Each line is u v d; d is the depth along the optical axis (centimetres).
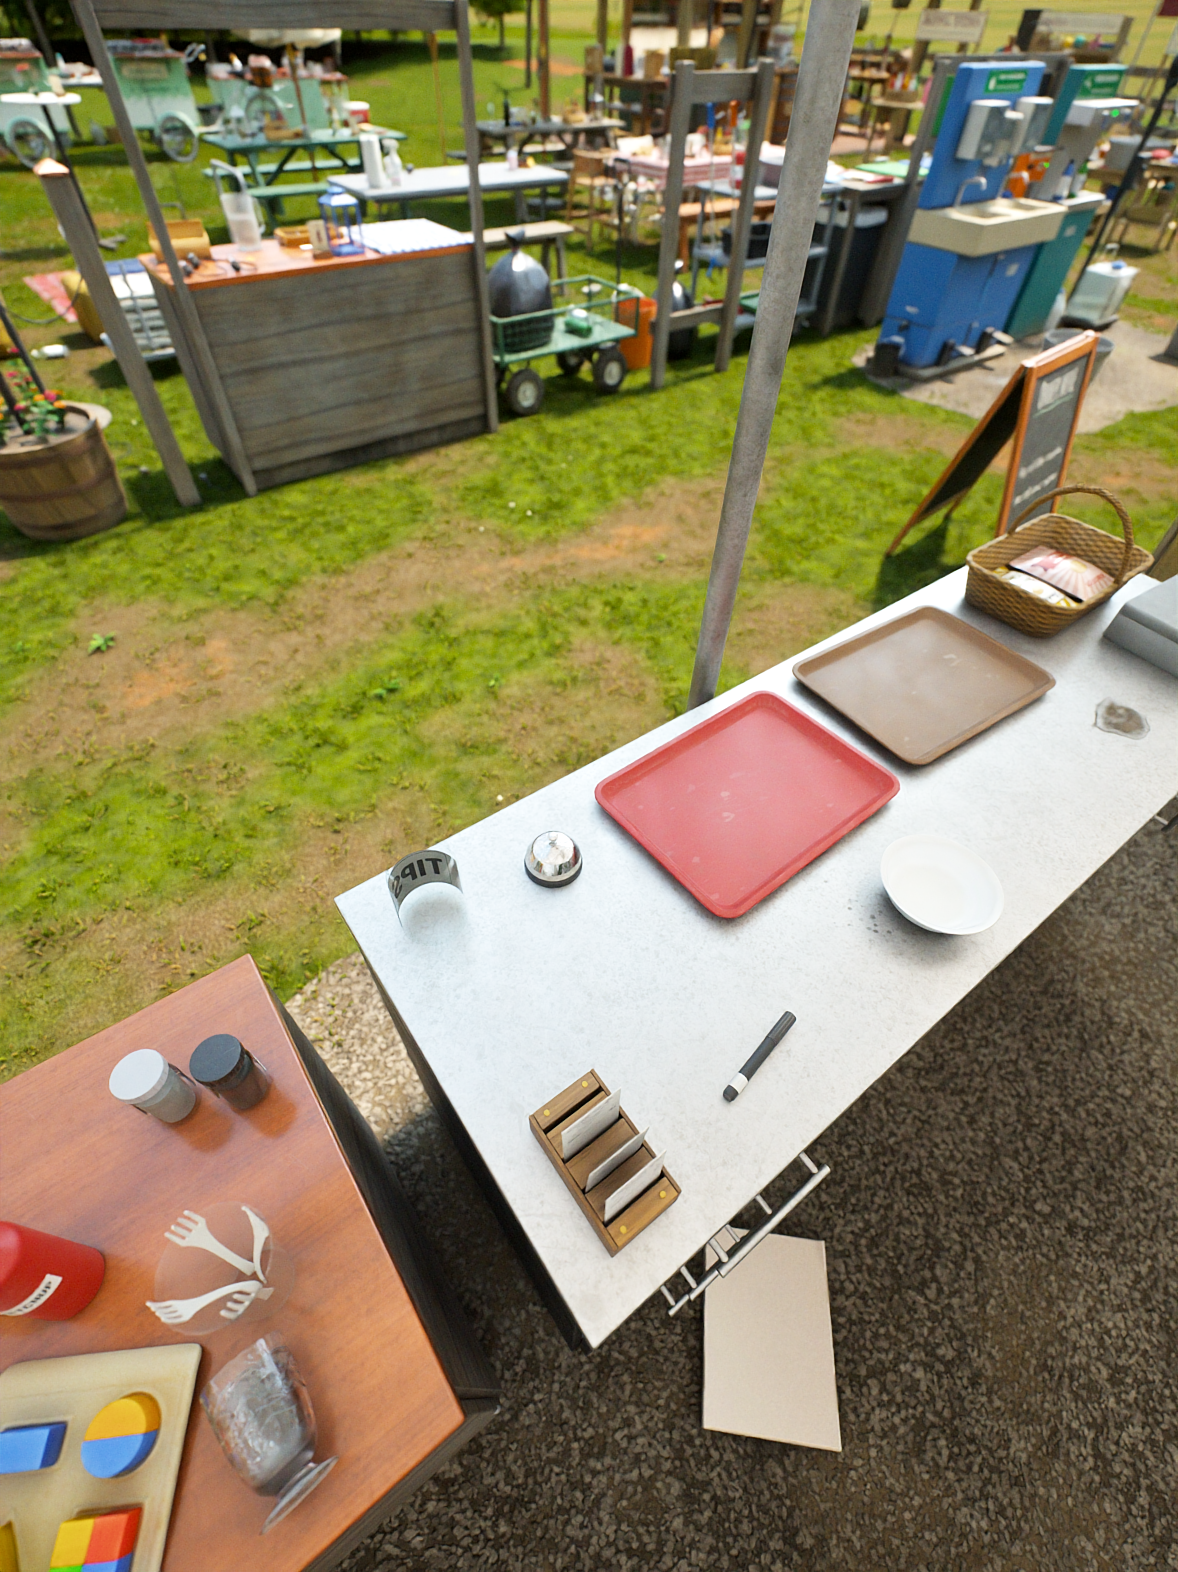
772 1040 81.7
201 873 203.7
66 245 685.8
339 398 354.8
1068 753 116.7
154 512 342.5
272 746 238.5
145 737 240.0
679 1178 73.3
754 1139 76.0
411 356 363.1
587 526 340.7
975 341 504.7
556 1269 67.8
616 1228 66.3
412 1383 63.5
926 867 99.2
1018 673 130.0
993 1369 132.9
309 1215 72.1
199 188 886.3
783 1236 144.5
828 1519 119.3
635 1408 128.1
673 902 95.7
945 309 461.8
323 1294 67.7
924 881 97.8
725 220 831.8
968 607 144.6
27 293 577.8
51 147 941.5
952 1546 117.5
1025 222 440.2
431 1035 82.8
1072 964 189.9
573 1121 72.6
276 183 920.5
